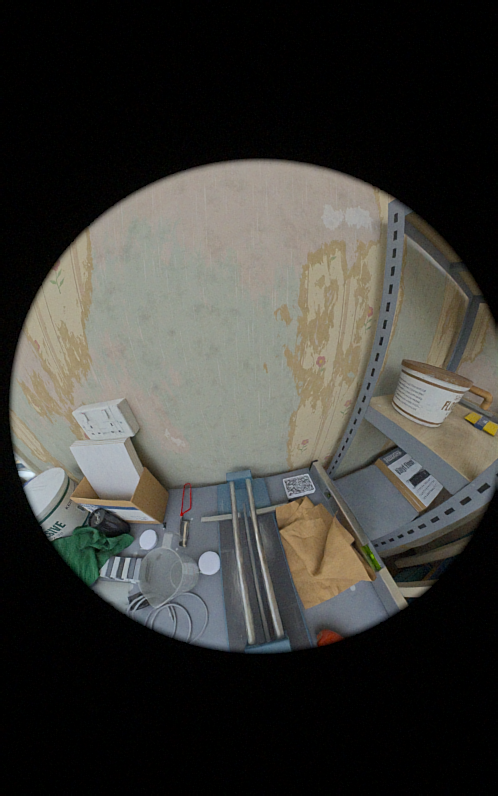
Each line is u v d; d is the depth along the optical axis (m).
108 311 0.160
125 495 0.276
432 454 0.166
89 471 0.238
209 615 0.134
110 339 0.184
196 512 0.335
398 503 0.419
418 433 0.208
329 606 0.141
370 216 0.138
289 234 0.159
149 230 0.115
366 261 0.194
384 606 0.112
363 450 0.592
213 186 0.096
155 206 0.095
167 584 0.171
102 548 0.190
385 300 0.209
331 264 0.195
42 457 0.243
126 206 0.080
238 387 0.296
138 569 0.174
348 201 0.123
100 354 0.190
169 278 0.165
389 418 0.262
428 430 0.211
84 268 0.108
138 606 0.107
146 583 0.159
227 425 0.340
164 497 0.344
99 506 0.209
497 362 0.217
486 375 0.267
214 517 0.299
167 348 0.224
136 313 0.178
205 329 0.224
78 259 0.096
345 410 0.407
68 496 0.204
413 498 0.396
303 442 0.438
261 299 0.216
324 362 0.306
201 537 0.277
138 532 0.257
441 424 0.222
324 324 0.259
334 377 0.334
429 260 0.188
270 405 0.336
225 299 0.205
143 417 0.279
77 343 0.163
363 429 0.492
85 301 0.136
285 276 0.200
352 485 0.540
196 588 0.176
